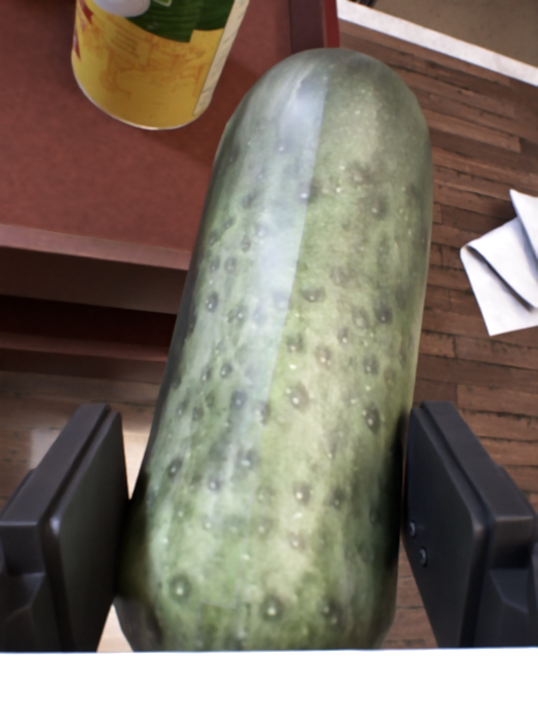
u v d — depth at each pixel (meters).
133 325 0.410
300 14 0.355
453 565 0.087
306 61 0.126
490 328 0.531
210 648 0.092
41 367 0.374
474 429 0.494
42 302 0.393
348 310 0.109
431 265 0.531
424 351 0.500
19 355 0.350
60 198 0.281
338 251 0.112
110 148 0.298
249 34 0.354
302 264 0.110
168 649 0.095
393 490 0.110
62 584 0.080
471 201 0.573
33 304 0.390
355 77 0.122
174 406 0.113
